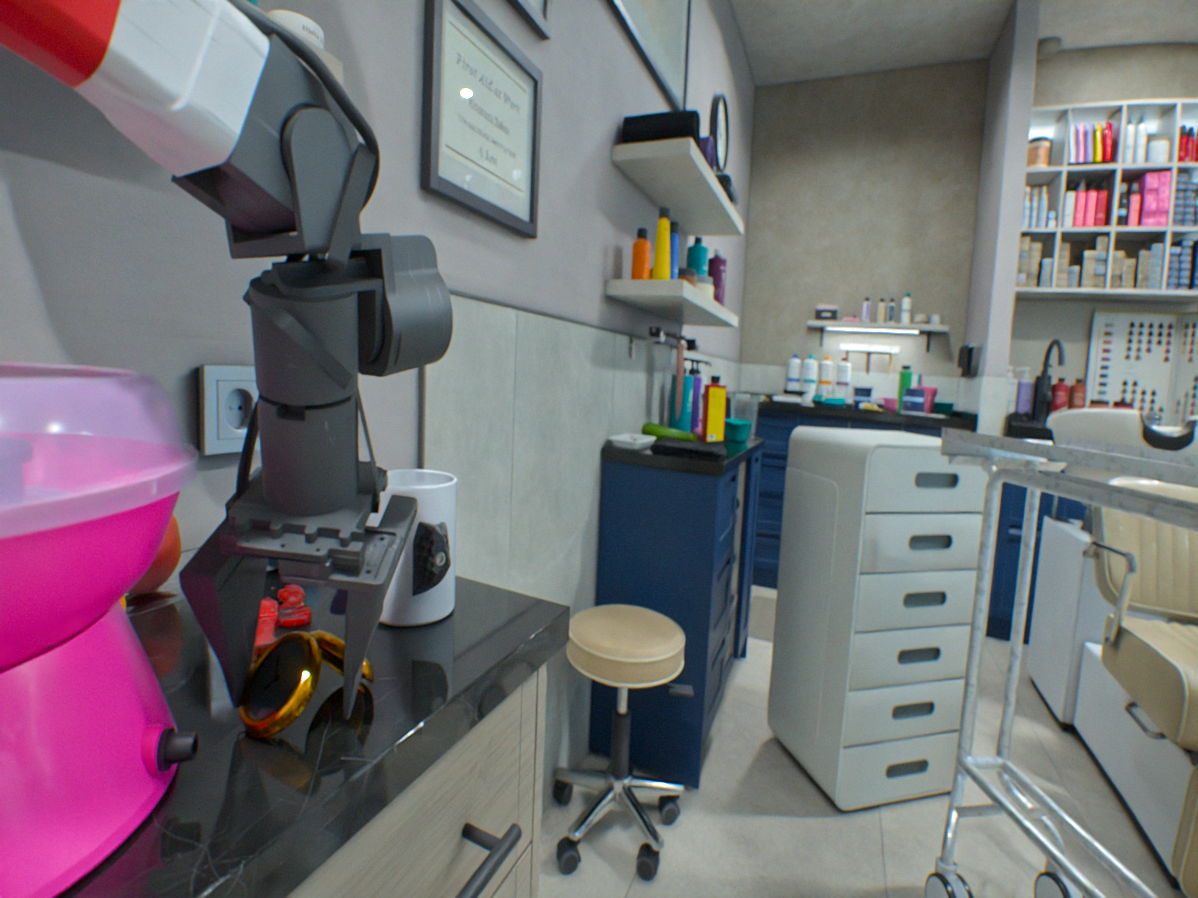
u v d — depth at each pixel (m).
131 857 0.252
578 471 1.616
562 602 1.583
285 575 0.321
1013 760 1.933
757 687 2.314
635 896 1.342
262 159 0.267
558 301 1.450
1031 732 2.105
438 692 0.402
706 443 1.774
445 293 0.382
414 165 0.944
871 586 1.581
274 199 0.275
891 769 1.685
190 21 0.241
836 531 1.650
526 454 1.340
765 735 1.999
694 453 1.664
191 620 0.476
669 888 1.369
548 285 1.396
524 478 1.340
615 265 1.780
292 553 0.315
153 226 0.594
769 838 1.540
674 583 1.684
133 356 0.587
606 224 1.692
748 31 3.211
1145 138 2.788
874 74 3.507
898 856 1.502
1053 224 2.972
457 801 0.444
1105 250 2.886
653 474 1.691
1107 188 2.939
